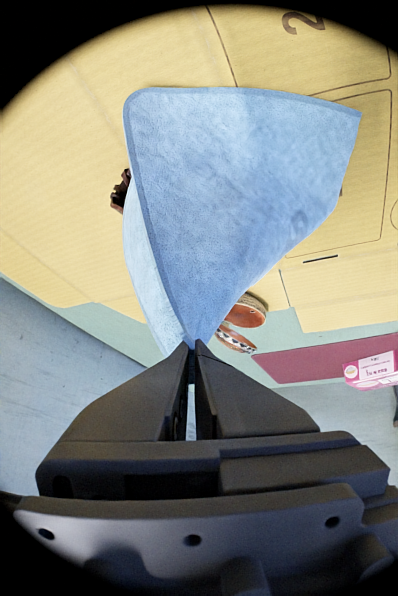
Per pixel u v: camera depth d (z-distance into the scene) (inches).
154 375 3.04
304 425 2.09
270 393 2.68
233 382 2.92
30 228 9.73
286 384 27.15
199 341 4.67
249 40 5.00
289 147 6.90
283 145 6.84
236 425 2.07
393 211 8.82
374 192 8.24
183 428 3.59
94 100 6.05
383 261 11.02
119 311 15.08
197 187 5.80
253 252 5.96
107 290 13.31
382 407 58.82
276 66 5.47
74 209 9.03
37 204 8.78
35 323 15.09
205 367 3.37
